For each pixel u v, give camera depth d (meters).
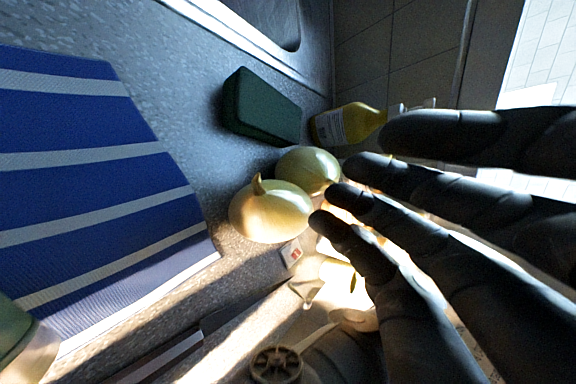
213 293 0.175
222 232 0.174
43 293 0.092
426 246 0.080
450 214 0.069
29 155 0.083
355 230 0.110
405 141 0.055
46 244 0.091
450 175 0.072
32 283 0.088
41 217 0.088
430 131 0.050
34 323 0.070
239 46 0.161
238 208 0.130
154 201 0.125
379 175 0.083
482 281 0.055
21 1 0.078
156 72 0.118
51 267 0.092
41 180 0.087
